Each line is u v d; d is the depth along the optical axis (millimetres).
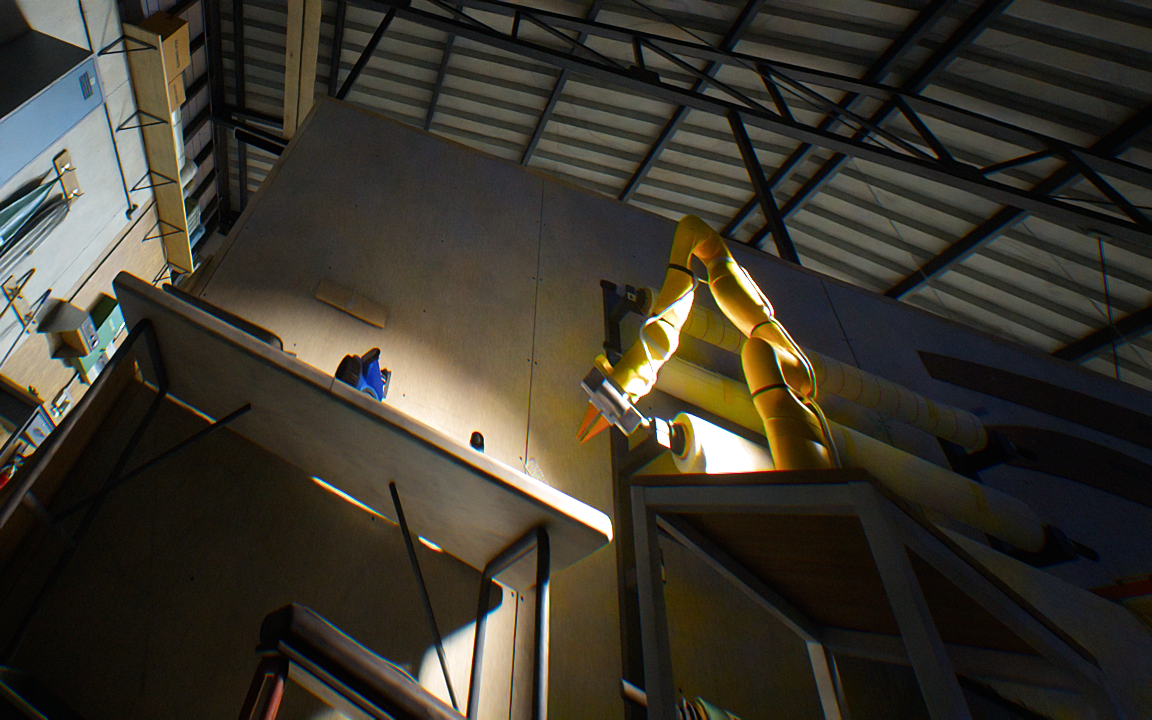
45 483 1298
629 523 1356
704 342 1896
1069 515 1578
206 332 1169
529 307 1931
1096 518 1579
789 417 930
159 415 1528
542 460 1543
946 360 1937
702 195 4626
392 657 1197
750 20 3521
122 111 3807
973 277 3940
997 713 1230
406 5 3689
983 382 1884
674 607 1317
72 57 2658
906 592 588
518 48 3454
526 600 1298
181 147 4310
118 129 3814
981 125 3336
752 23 3633
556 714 1155
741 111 3105
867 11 3402
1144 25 2908
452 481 1073
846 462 1402
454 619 1257
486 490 1032
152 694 1116
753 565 882
